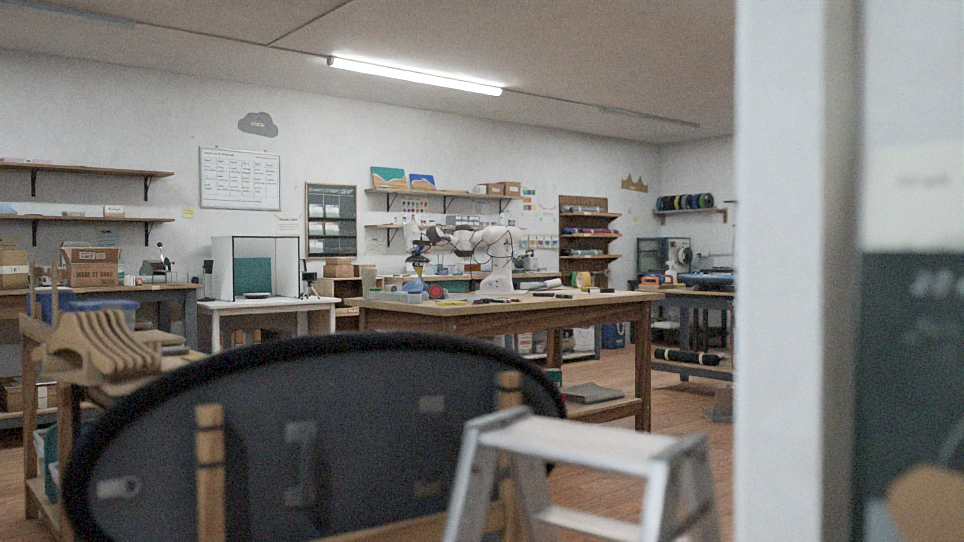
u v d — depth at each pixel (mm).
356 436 1718
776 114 1007
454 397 1855
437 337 1820
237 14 3940
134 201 5071
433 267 6682
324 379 1665
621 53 4760
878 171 961
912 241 926
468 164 6973
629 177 8519
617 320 4058
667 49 4669
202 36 4342
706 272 7679
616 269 8399
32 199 4680
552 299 3731
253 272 5550
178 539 1519
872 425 933
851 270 1024
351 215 6152
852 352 1031
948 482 847
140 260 5102
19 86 4624
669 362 5599
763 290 1027
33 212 4684
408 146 6529
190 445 1518
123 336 2054
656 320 8451
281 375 1611
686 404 5206
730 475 3575
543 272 6792
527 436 1417
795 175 988
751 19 1033
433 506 1845
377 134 6320
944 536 847
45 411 4191
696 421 4693
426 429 1818
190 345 4704
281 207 5751
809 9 968
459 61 4945
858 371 949
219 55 4767
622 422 4675
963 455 854
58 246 4778
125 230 5037
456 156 6879
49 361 2079
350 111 6147
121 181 5015
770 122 1014
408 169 6533
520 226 7421
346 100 6121
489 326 3457
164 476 1495
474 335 3398
